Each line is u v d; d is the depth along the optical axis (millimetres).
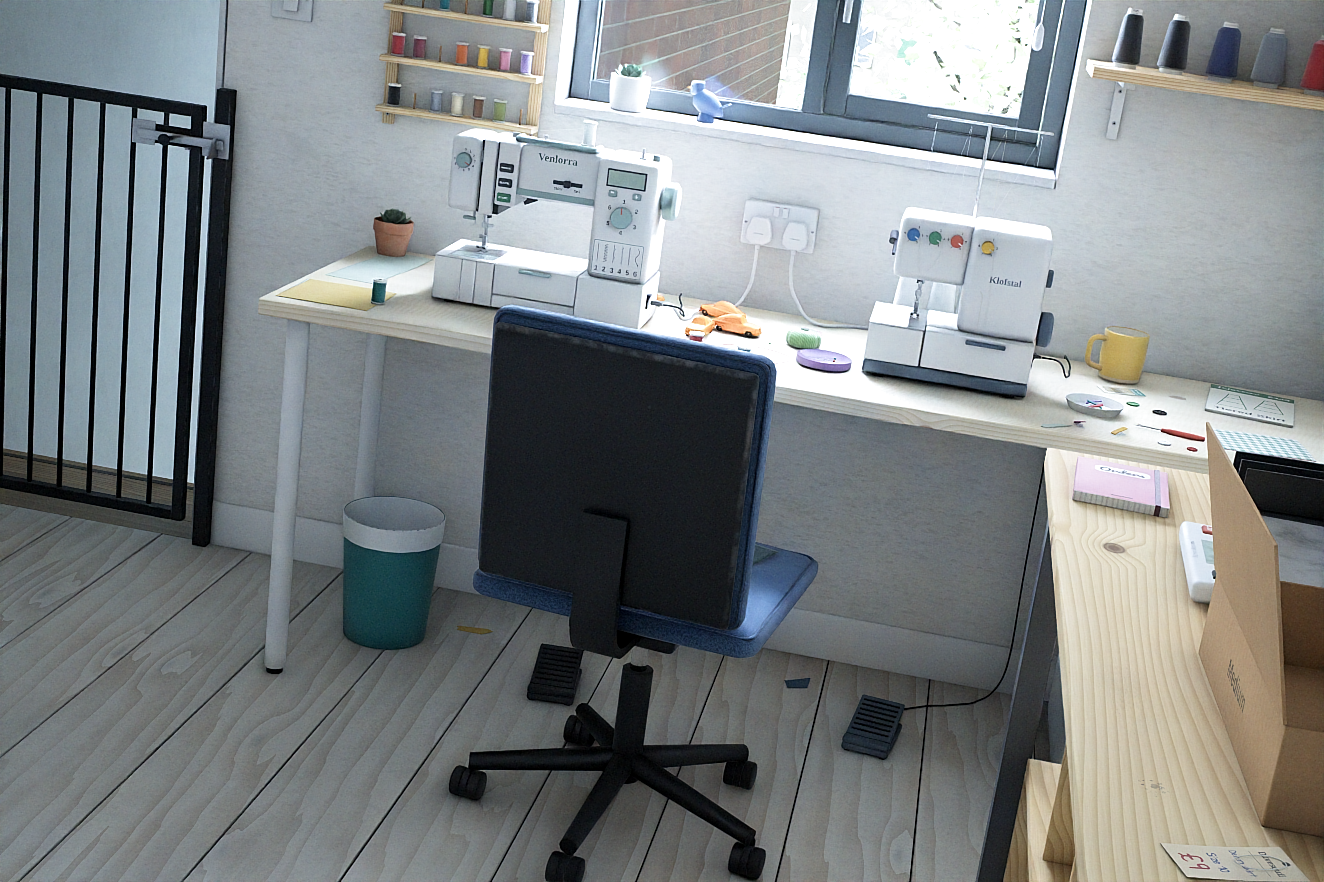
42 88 3772
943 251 3169
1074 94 3453
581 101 3693
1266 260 3473
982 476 3682
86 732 3117
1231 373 3541
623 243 3257
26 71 4809
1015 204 3526
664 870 2923
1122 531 1931
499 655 3656
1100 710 1466
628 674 2986
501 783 3132
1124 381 3402
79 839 2788
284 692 3362
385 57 3604
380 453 3898
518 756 3040
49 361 5212
